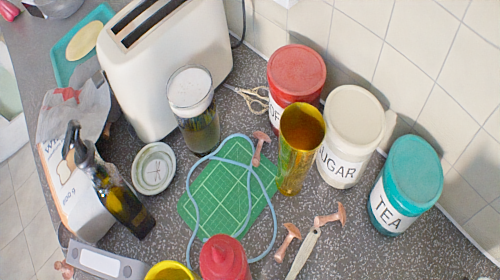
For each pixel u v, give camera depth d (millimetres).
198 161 527
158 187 497
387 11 352
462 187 388
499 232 357
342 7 413
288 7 460
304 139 451
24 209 1437
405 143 391
